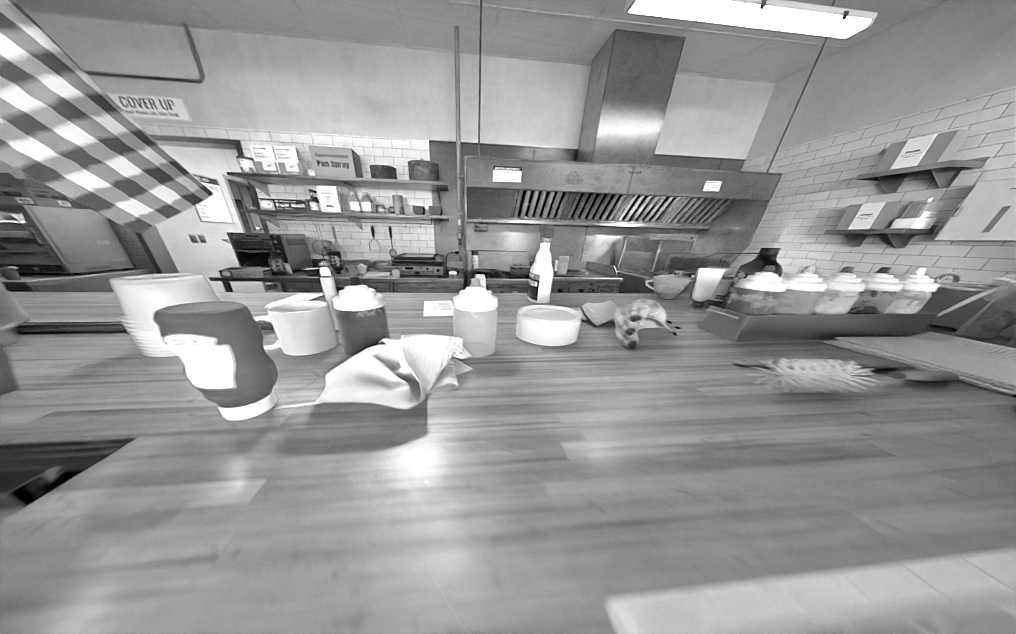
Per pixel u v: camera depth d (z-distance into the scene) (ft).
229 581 0.486
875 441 0.876
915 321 1.837
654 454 0.801
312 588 0.479
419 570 0.509
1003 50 4.400
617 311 1.723
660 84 6.291
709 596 0.456
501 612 0.455
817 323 1.742
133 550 0.530
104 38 5.960
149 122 6.665
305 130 7.031
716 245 8.571
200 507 0.615
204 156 9.668
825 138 6.554
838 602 0.452
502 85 7.001
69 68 0.554
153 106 6.529
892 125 5.536
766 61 6.683
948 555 0.555
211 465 0.726
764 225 7.895
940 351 1.558
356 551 0.537
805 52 6.339
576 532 0.582
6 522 0.574
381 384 1.043
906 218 5.050
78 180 0.565
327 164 6.691
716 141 8.092
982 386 1.231
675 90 7.412
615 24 5.655
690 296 3.049
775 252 2.244
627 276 8.598
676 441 0.855
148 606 0.451
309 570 0.505
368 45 6.418
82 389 1.053
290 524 0.584
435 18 5.613
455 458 0.768
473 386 1.142
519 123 7.411
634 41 5.894
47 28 5.815
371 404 1.004
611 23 5.631
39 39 0.527
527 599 0.472
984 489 0.710
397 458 0.764
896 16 5.291
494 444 0.824
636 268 9.458
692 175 6.624
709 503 0.654
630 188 6.622
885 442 0.873
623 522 0.605
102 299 2.395
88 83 0.575
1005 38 4.382
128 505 0.616
